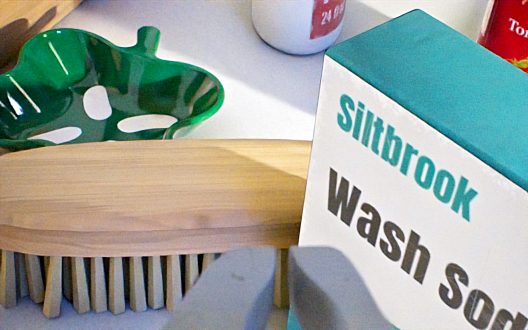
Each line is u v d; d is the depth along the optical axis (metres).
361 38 0.273
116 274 0.368
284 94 0.528
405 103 0.251
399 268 0.290
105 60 0.491
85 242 0.348
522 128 0.249
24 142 0.415
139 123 0.475
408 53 0.271
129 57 0.482
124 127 0.471
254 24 0.571
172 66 0.482
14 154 0.363
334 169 0.291
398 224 0.279
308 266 0.130
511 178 0.233
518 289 0.251
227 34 0.569
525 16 0.471
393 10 0.623
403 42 0.275
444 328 0.287
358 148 0.276
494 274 0.256
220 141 0.388
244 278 0.126
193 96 0.484
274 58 0.556
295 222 0.360
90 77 0.497
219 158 0.378
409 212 0.272
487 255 0.254
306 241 0.328
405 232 0.278
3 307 0.380
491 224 0.246
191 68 0.481
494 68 0.271
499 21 0.487
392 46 0.272
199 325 0.112
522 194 0.232
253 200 0.360
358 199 0.289
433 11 0.630
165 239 0.354
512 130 0.248
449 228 0.261
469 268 0.263
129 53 0.482
